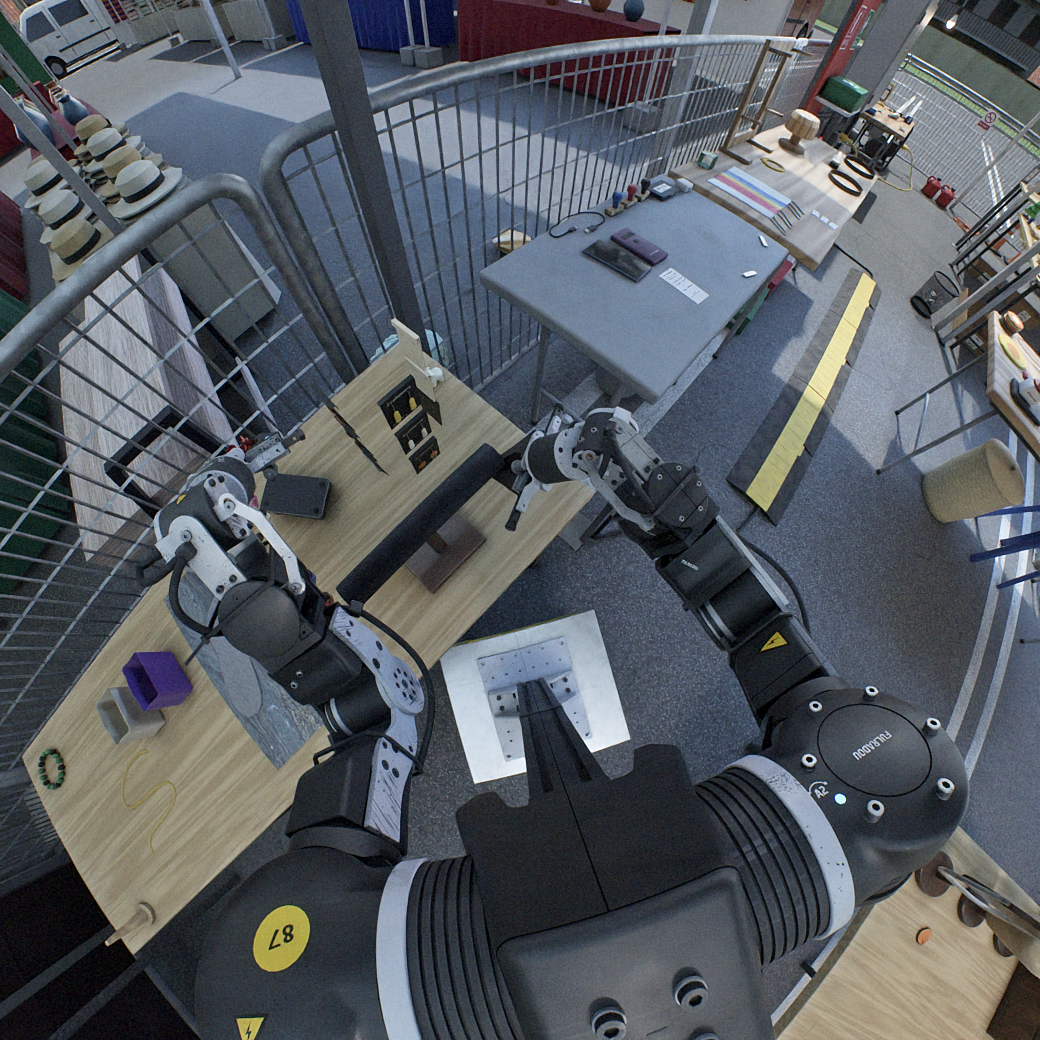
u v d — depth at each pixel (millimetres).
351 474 644
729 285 831
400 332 453
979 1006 301
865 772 127
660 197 931
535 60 489
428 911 117
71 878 768
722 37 698
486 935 106
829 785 130
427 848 1036
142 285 674
